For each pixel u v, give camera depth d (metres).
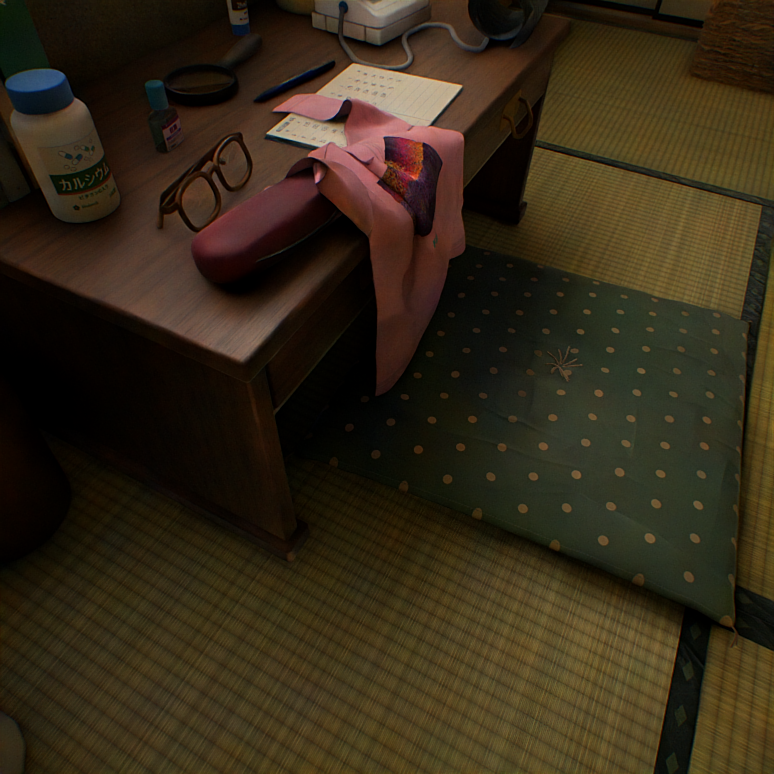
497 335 0.822
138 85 0.691
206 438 0.554
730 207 1.162
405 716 0.564
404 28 0.806
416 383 0.767
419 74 0.730
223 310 0.440
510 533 0.691
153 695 0.570
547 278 0.916
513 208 1.088
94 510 0.698
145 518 0.693
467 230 1.090
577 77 1.558
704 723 0.566
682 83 1.549
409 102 0.666
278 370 0.473
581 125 1.378
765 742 0.557
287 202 0.464
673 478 0.682
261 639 0.607
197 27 0.829
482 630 0.618
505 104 0.764
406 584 0.648
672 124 1.392
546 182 1.208
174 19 0.790
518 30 0.787
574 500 0.667
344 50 0.775
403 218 0.534
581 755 0.546
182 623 0.615
